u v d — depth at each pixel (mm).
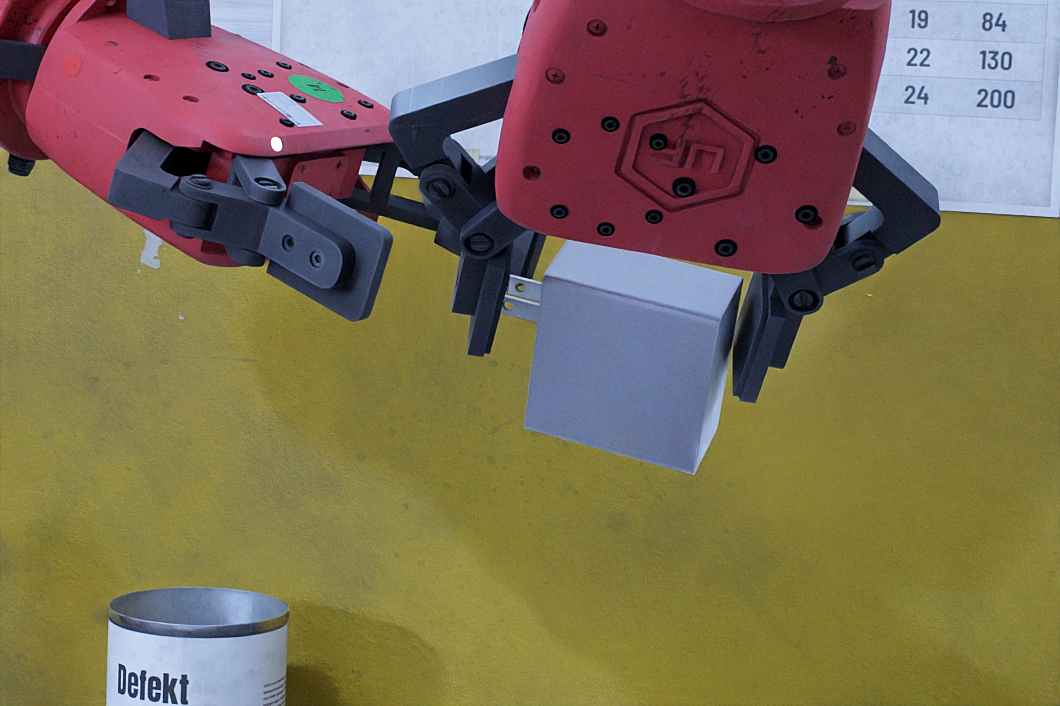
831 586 1425
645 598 1460
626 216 746
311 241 822
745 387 809
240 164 843
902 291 1397
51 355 1567
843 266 783
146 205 826
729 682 1448
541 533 1476
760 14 684
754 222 746
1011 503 1389
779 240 751
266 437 1526
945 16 1375
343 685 1525
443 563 1497
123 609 1462
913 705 1416
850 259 780
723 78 710
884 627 1417
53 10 911
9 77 910
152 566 1558
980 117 1374
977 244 1382
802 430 1422
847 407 1413
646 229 749
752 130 722
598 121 724
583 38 706
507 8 1453
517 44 1453
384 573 1510
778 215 744
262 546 1533
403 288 1490
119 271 1547
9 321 1574
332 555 1519
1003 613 1395
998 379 1385
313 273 823
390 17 1476
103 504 1565
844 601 1423
